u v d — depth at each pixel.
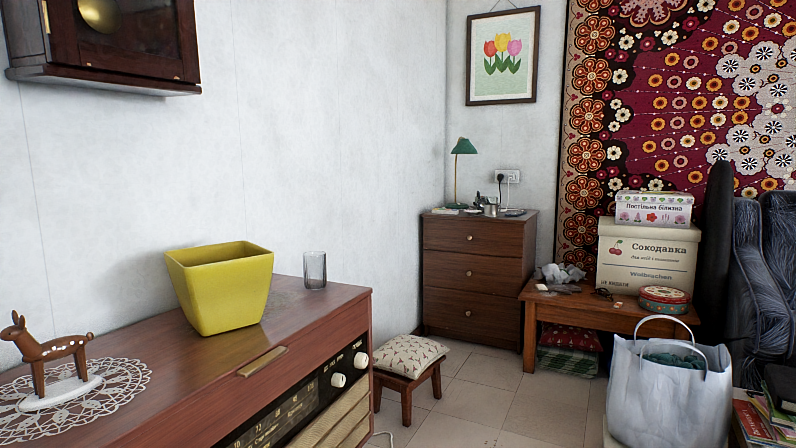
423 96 2.515
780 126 2.142
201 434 0.773
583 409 1.929
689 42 2.243
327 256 1.764
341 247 1.851
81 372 0.754
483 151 2.781
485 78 2.699
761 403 1.376
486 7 2.644
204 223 1.224
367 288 1.276
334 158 1.764
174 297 1.156
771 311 1.633
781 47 2.099
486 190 2.810
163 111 1.095
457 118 2.821
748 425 1.331
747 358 1.724
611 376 1.549
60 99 0.897
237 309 0.980
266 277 0.999
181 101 1.138
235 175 1.312
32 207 0.866
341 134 1.797
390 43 2.122
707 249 1.975
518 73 2.612
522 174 2.699
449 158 2.884
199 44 1.175
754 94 2.164
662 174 2.376
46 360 0.713
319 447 1.110
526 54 2.578
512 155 2.708
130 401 0.723
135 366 0.832
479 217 2.385
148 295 1.091
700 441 1.406
